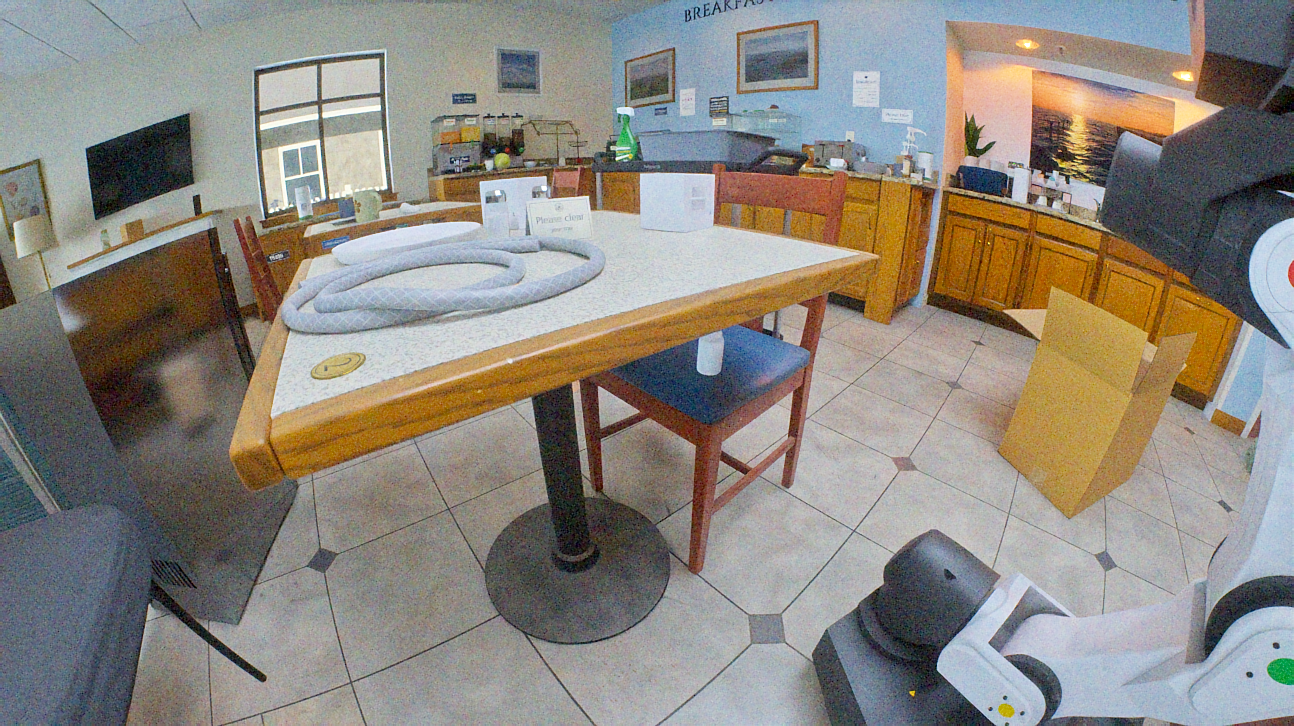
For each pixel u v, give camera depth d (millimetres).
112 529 252
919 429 1415
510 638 755
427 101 3372
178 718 327
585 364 291
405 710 565
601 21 4146
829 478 1212
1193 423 1109
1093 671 235
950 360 1958
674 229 714
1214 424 1042
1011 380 1731
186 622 381
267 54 2181
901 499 1097
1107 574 647
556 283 366
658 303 355
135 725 255
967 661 391
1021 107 2115
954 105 2292
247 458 161
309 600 744
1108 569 659
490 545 991
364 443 206
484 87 3672
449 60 3332
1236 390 905
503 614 791
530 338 286
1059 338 955
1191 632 144
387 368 244
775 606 827
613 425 1150
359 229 1303
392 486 1163
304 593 758
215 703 406
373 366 246
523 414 1564
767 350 912
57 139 987
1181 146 141
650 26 3834
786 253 561
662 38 3780
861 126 2679
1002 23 1577
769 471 1259
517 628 766
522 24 3618
